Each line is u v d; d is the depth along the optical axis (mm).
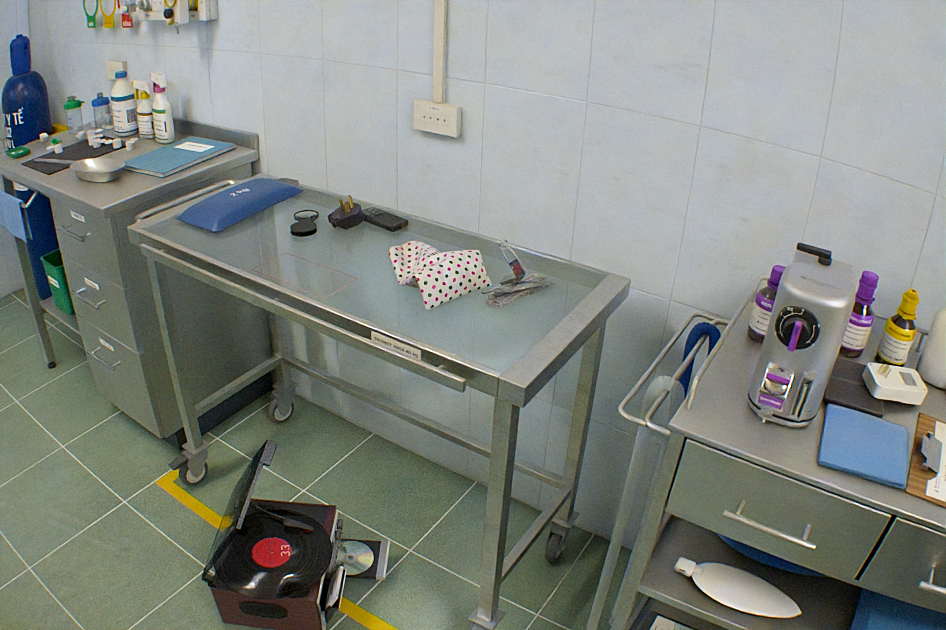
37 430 2176
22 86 2438
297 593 1528
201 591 1686
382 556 1771
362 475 2127
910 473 870
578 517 1953
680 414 1007
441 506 2027
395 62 1653
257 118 2001
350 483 2094
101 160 1874
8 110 2458
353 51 1707
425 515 1992
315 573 1585
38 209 2706
